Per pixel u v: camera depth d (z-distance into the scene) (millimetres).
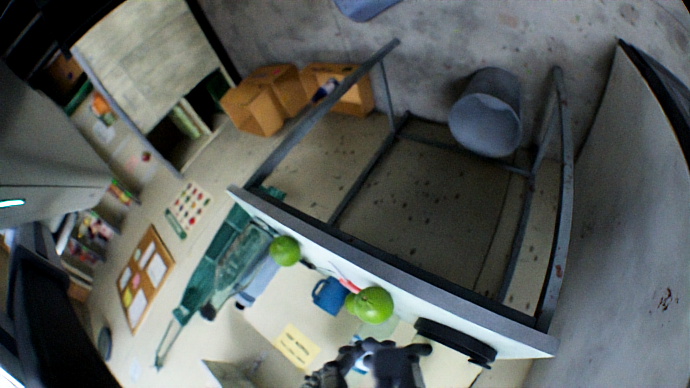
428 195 903
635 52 198
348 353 220
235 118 1461
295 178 1154
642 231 200
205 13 1166
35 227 144
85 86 702
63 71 599
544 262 629
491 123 800
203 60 1314
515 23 504
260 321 806
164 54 1067
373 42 905
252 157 1363
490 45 632
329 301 633
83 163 221
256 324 803
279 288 862
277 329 774
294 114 1417
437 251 777
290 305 814
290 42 1133
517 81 673
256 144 1429
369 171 995
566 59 469
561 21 382
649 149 192
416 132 1104
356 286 538
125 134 1418
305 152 1241
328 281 654
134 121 1090
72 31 127
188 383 707
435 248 785
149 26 880
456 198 861
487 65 704
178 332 805
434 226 828
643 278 165
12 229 112
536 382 374
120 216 1574
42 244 132
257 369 703
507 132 723
